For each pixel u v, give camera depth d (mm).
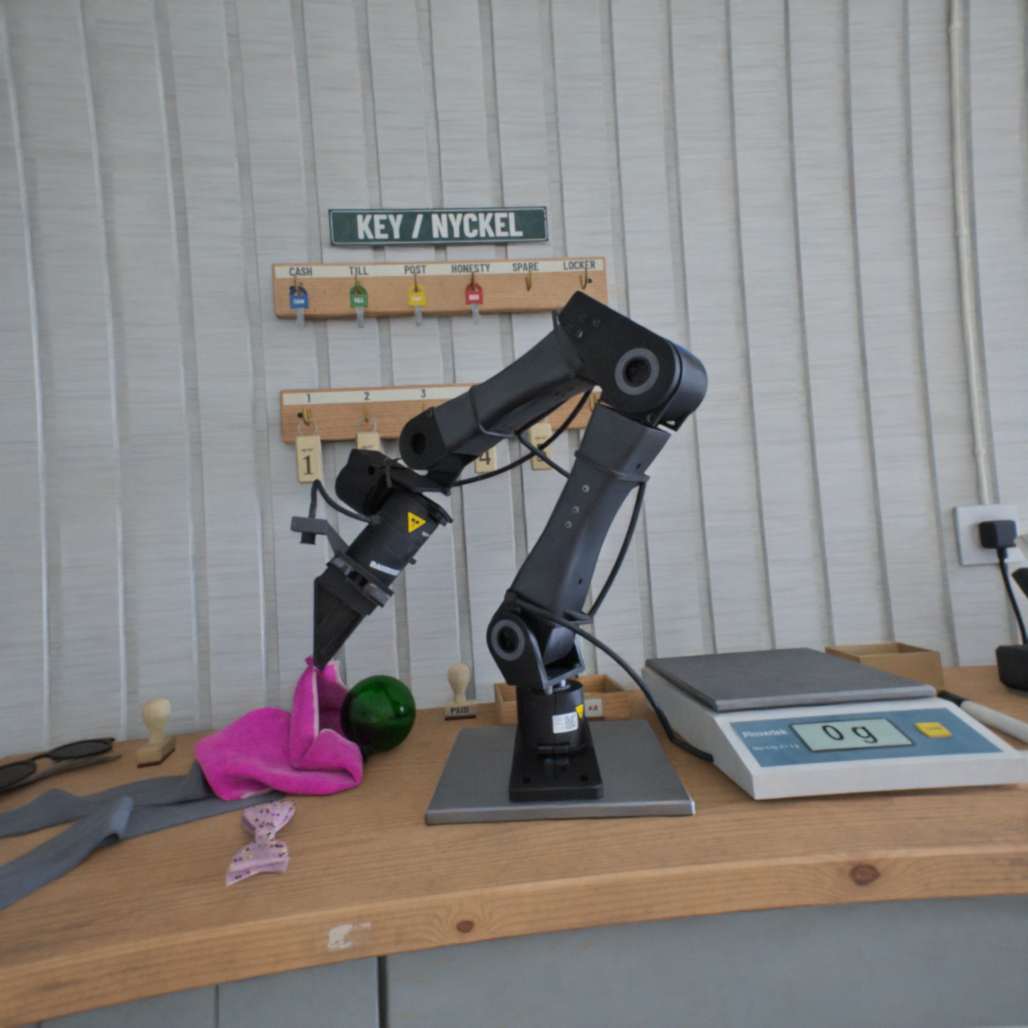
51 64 848
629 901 406
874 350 926
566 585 555
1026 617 921
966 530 912
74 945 388
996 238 950
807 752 509
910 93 951
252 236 864
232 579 829
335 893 409
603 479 528
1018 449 935
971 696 754
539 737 560
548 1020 417
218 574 828
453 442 622
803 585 896
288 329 854
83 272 836
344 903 398
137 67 857
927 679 786
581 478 540
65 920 415
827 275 926
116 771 682
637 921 408
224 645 823
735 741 522
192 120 859
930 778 498
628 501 882
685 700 616
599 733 646
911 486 919
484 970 415
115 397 834
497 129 901
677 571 882
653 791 500
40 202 836
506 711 715
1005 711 697
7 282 827
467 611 860
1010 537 890
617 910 405
